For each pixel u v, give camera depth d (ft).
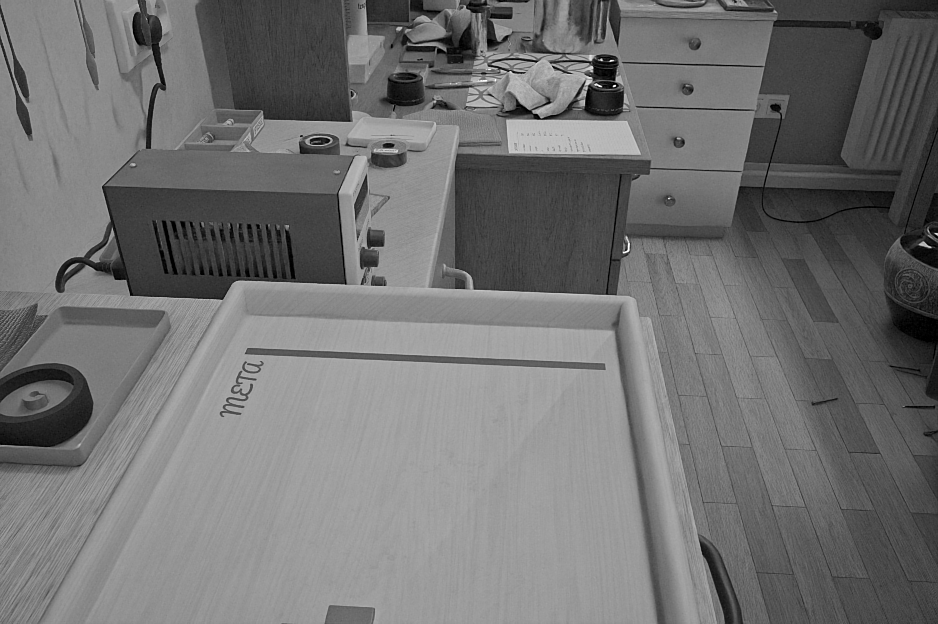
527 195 4.456
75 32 2.936
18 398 1.810
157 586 1.437
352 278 2.412
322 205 2.285
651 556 1.502
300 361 1.980
